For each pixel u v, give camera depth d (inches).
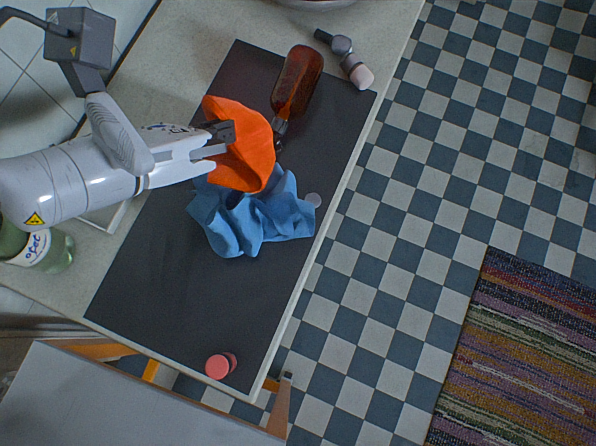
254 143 22.89
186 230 25.09
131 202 25.56
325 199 25.68
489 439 49.36
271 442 21.68
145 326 23.62
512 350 52.05
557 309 53.40
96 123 14.94
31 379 22.37
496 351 52.01
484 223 56.45
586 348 52.16
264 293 24.14
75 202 14.76
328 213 25.48
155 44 28.54
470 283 54.34
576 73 62.75
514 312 53.27
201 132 18.51
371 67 28.18
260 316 23.80
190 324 23.66
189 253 24.72
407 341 52.38
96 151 15.27
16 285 24.19
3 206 13.80
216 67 28.09
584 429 49.77
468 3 65.96
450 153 59.10
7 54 20.45
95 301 23.96
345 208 56.89
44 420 21.85
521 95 61.67
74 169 14.57
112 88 27.63
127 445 21.57
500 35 64.42
